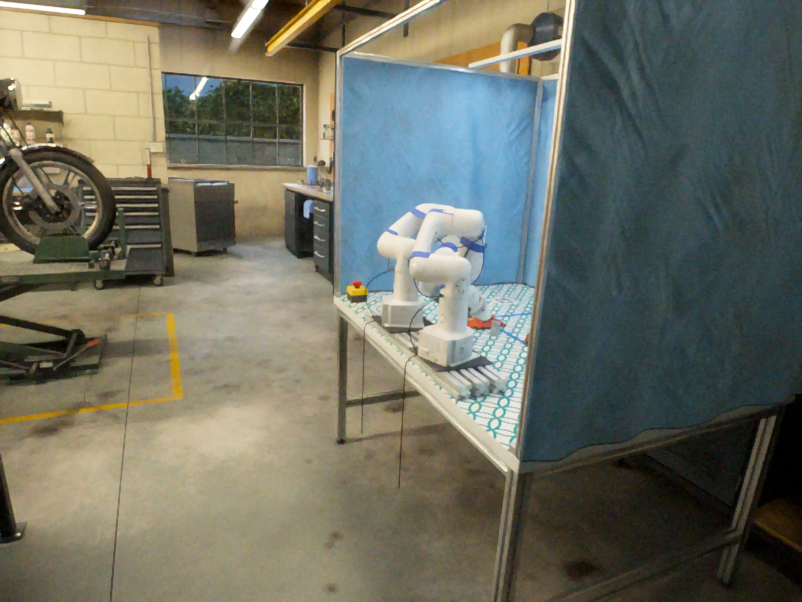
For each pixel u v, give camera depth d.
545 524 1.860
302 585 1.546
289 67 7.609
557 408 0.991
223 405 2.635
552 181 0.878
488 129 2.275
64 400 2.598
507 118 2.294
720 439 1.784
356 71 1.984
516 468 1.034
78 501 1.857
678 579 1.619
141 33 4.610
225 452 2.222
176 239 6.289
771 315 1.235
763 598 1.547
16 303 4.143
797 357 1.298
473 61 3.991
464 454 2.293
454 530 1.812
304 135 8.014
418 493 2.009
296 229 6.367
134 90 4.709
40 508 1.807
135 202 4.909
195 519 1.803
